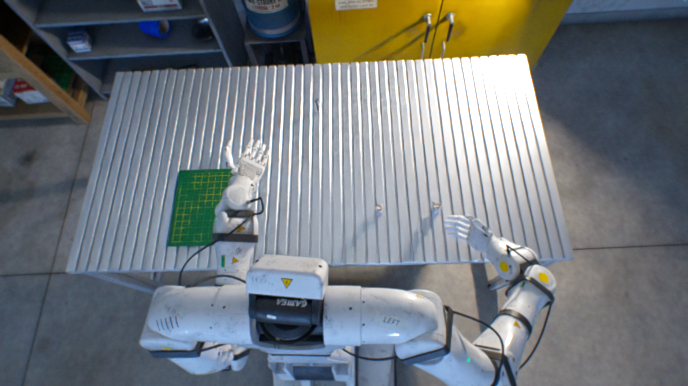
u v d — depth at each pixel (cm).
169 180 146.7
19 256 218.4
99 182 147.5
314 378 103.3
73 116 241.1
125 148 154.2
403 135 150.3
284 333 65.0
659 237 209.1
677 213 213.7
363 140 150.1
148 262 134.9
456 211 137.7
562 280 202.4
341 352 89.3
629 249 207.2
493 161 144.6
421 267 207.7
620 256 206.0
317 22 196.2
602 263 204.9
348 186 143.0
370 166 145.8
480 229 114.2
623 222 212.9
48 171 238.6
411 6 189.3
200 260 134.4
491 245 110.7
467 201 139.0
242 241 96.3
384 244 134.2
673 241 208.0
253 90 161.1
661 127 234.3
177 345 68.8
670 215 213.4
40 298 209.0
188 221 139.8
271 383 189.0
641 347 189.0
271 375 190.3
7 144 247.2
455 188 141.1
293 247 135.0
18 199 232.1
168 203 143.1
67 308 206.4
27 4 194.9
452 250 132.5
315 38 206.0
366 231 137.4
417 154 146.9
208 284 208.5
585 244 209.1
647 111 238.9
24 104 241.9
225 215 96.2
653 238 209.0
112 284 210.4
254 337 67.8
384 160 146.6
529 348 190.6
